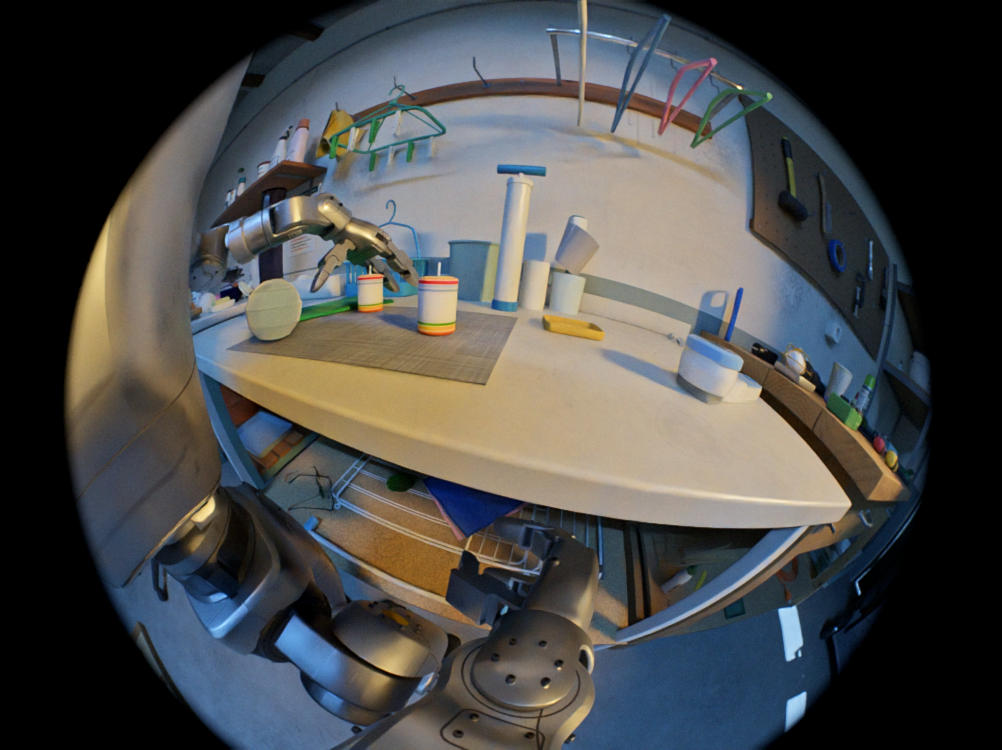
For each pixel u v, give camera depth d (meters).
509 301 0.409
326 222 0.217
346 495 0.651
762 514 0.084
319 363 0.163
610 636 0.374
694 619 0.294
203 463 0.052
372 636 0.114
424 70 0.232
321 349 0.185
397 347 0.199
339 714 0.051
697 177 0.306
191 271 0.100
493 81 0.258
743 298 0.425
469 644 0.067
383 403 0.126
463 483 0.117
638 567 0.658
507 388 0.156
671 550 0.647
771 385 0.256
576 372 0.196
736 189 0.269
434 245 0.585
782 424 0.178
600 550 0.555
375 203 0.537
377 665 0.095
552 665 0.052
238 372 0.140
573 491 0.103
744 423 0.161
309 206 0.182
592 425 0.130
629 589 0.619
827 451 0.135
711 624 0.392
